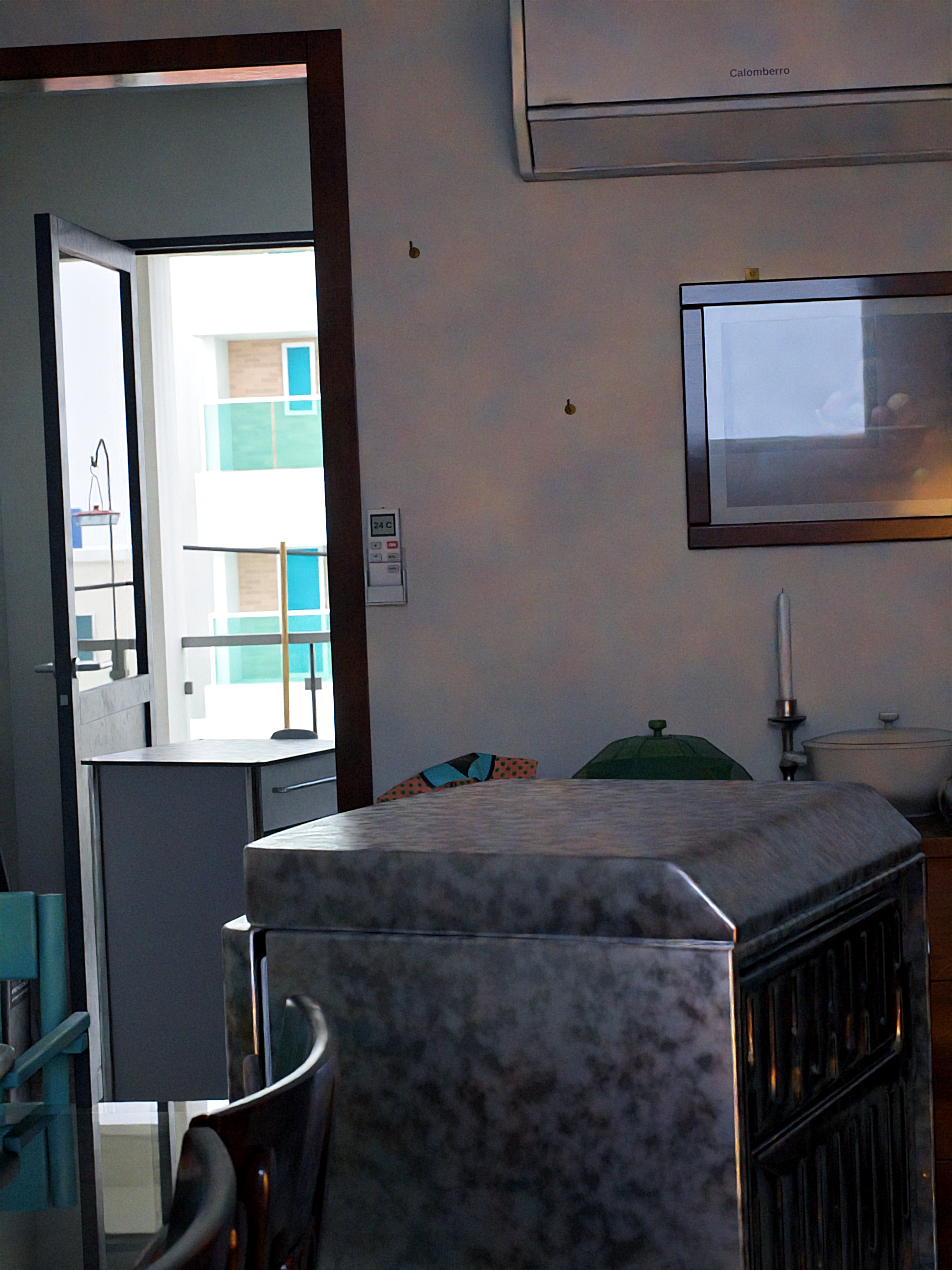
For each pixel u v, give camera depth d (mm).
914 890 3353
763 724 4108
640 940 2734
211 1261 1563
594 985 2743
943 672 4078
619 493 4109
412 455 4136
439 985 2821
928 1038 3350
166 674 8553
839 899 3009
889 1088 3208
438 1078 2829
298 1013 2260
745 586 4099
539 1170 2783
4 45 4160
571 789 3406
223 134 6637
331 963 2877
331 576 4147
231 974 2940
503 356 4115
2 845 6365
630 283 4091
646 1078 2724
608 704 4128
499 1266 2811
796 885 2889
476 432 4125
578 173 4014
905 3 3830
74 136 6671
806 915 2898
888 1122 3205
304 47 4107
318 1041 2122
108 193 6671
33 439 6722
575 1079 2759
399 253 4121
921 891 3349
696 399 4067
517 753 4145
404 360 4129
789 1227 2847
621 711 4127
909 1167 3284
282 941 2902
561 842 2874
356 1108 2875
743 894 2763
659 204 4080
